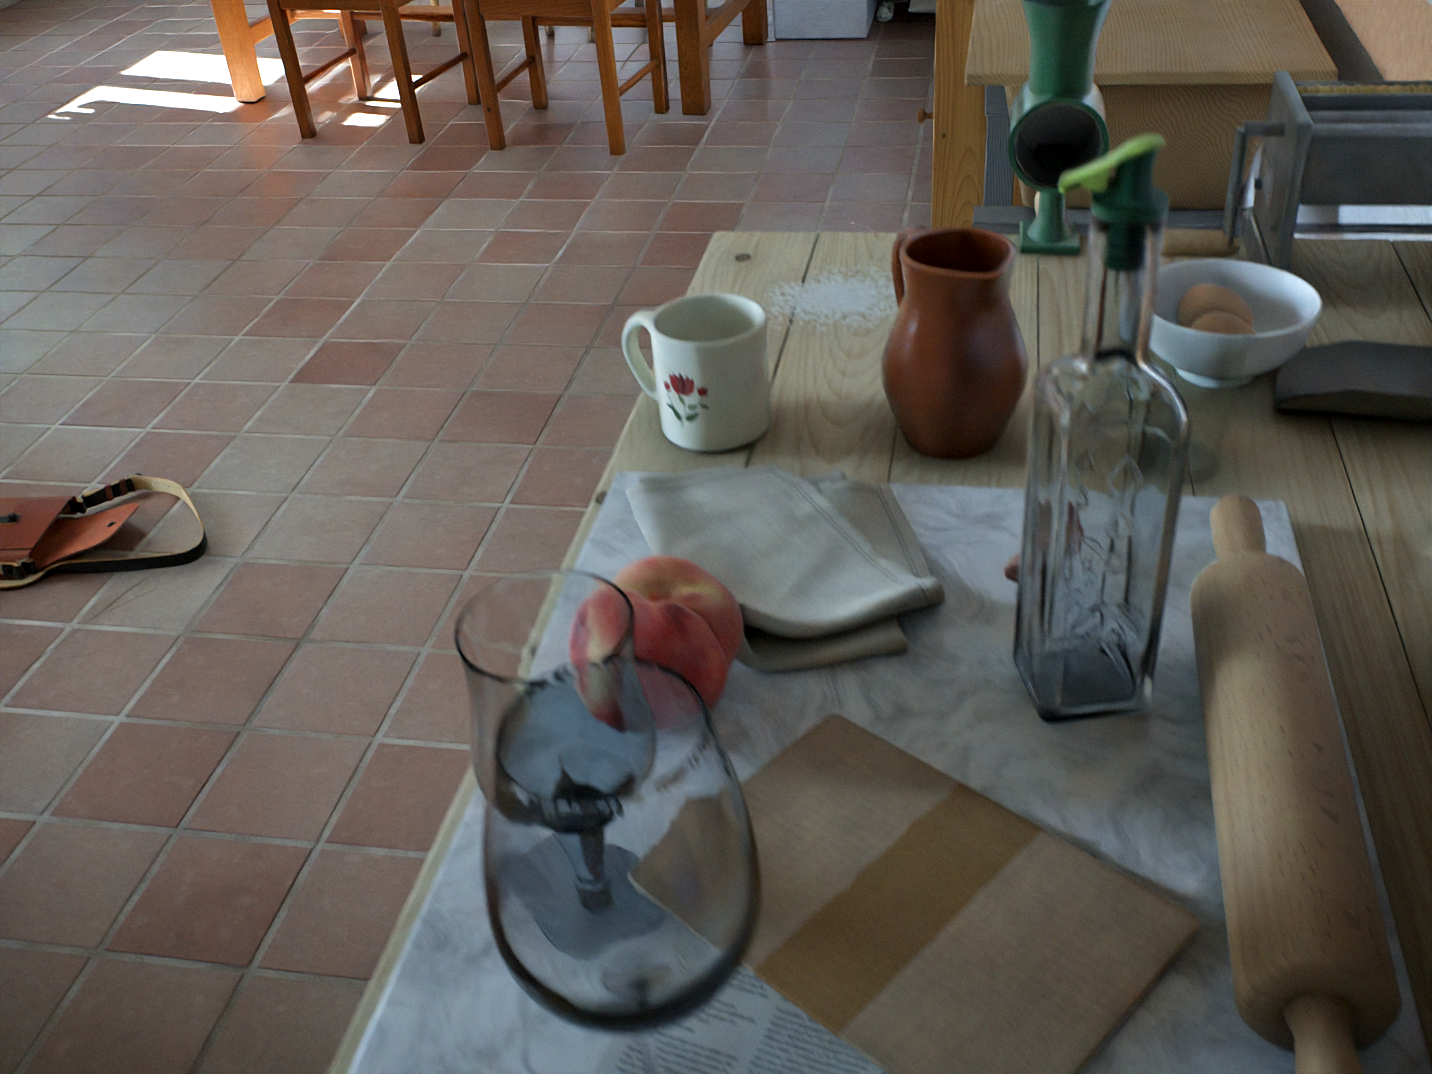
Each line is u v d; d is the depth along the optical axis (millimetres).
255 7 5482
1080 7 1111
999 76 1729
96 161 4089
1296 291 1047
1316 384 1020
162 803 1896
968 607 813
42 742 2013
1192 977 597
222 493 2539
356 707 2034
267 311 3168
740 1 4399
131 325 3151
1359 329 1101
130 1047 1580
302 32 5136
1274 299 1065
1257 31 1802
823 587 822
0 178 4023
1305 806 593
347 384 2856
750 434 1007
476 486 2506
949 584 832
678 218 3467
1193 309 1046
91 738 2014
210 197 3792
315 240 3494
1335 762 621
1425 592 830
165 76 4770
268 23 4516
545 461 2562
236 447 2673
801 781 700
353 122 4241
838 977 603
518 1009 605
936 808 679
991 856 653
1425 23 1511
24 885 1790
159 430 2749
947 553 857
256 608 2247
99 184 3926
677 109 4153
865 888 642
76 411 2831
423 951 633
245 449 2665
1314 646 689
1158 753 707
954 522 884
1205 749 707
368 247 3437
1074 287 1192
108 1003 1631
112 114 4455
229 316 3159
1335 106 1107
